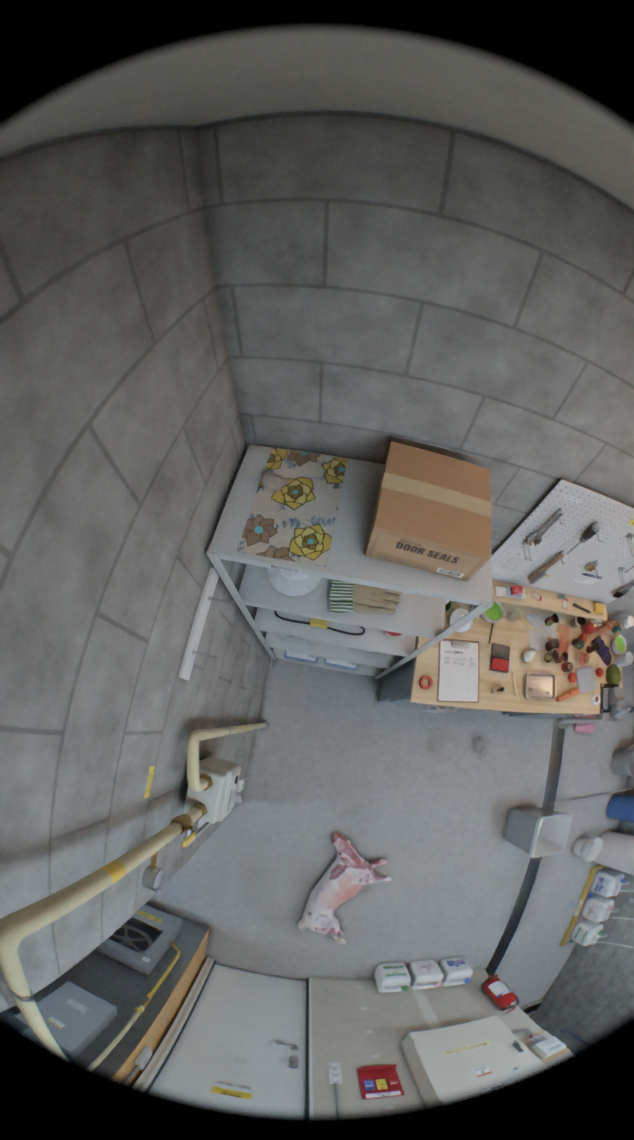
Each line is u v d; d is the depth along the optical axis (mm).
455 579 846
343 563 859
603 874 1372
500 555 1281
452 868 1737
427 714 2247
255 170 294
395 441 909
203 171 285
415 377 703
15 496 272
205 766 952
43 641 348
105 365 354
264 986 1132
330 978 1284
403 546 776
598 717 2154
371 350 662
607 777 1910
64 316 246
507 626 1643
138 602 593
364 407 822
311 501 932
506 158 176
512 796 1952
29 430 267
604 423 619
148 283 357
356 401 809
